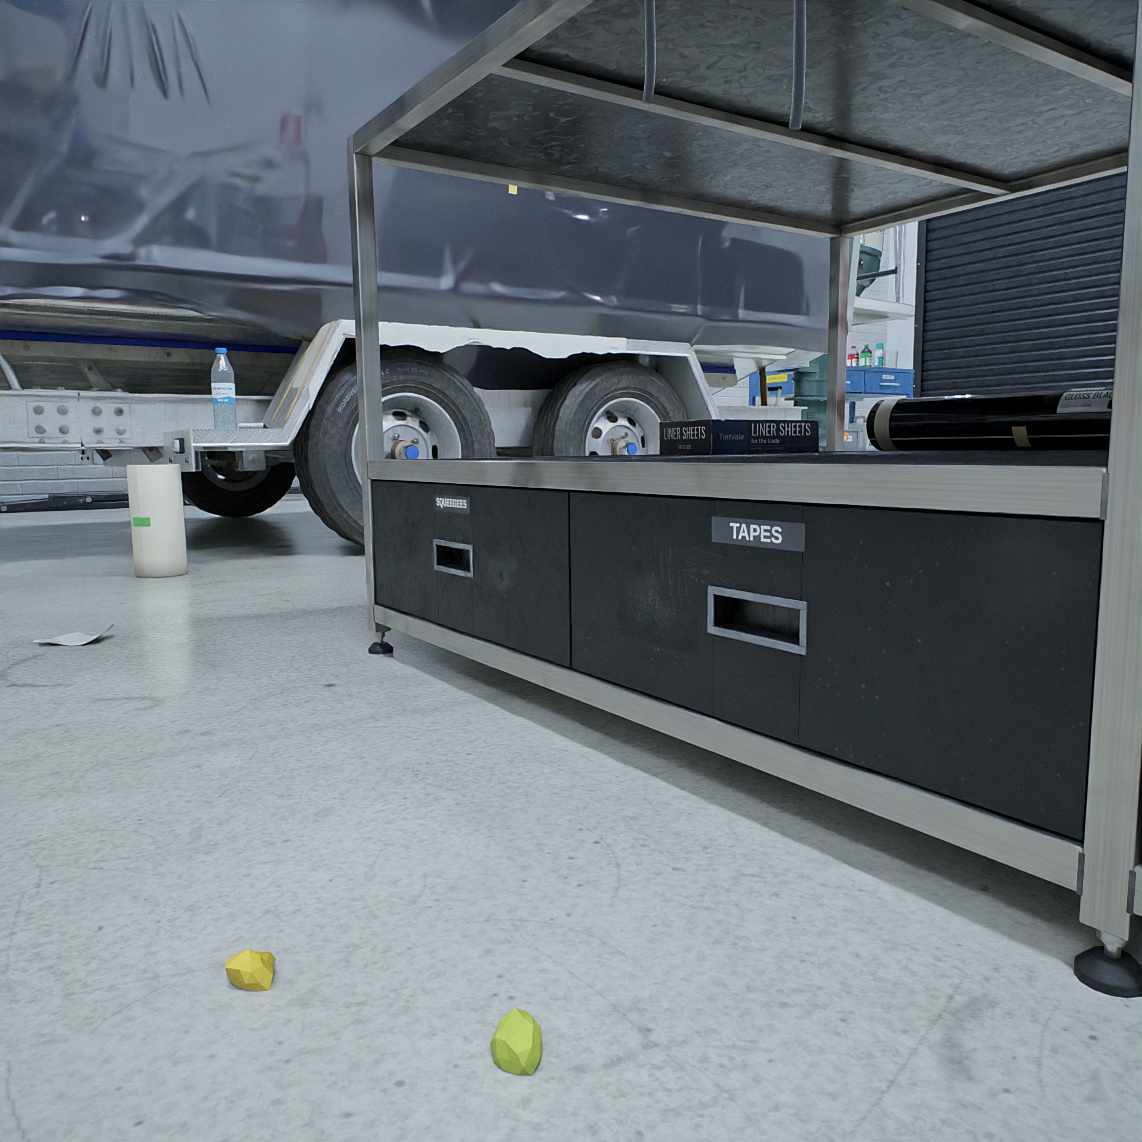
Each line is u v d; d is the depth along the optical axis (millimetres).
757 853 771
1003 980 584
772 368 5214
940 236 9380
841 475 707
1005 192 1724
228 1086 497
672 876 732
